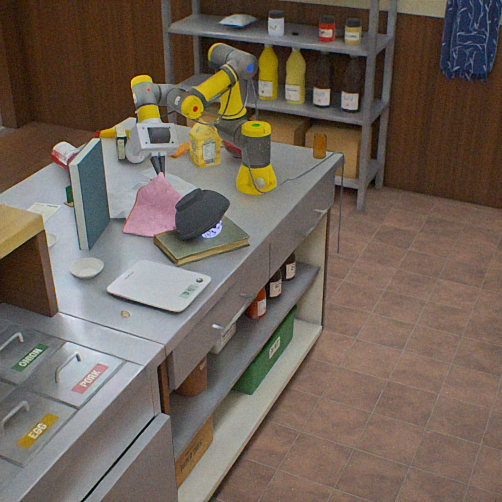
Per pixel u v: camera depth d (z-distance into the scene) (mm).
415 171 4229
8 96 5086
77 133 5113
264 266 2205
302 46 3772
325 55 3851
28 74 5145
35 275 1754
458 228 3925
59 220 2231
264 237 2133
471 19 3636
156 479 1802
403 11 3829
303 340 2905
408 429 2665
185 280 1910
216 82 2167
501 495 2396
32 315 1815
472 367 2955
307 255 2854
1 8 4793
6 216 1677
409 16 3828
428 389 2847
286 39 3831
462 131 3996
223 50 2241
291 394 2834
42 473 1380
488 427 2666
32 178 2487
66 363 1610
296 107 3999
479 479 2457
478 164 4044
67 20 4784
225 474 2356
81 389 1578
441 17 3758
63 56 4937
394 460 2539
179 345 1807
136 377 1625
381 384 2876
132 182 2450
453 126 4005
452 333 3147
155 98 2174
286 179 2458
